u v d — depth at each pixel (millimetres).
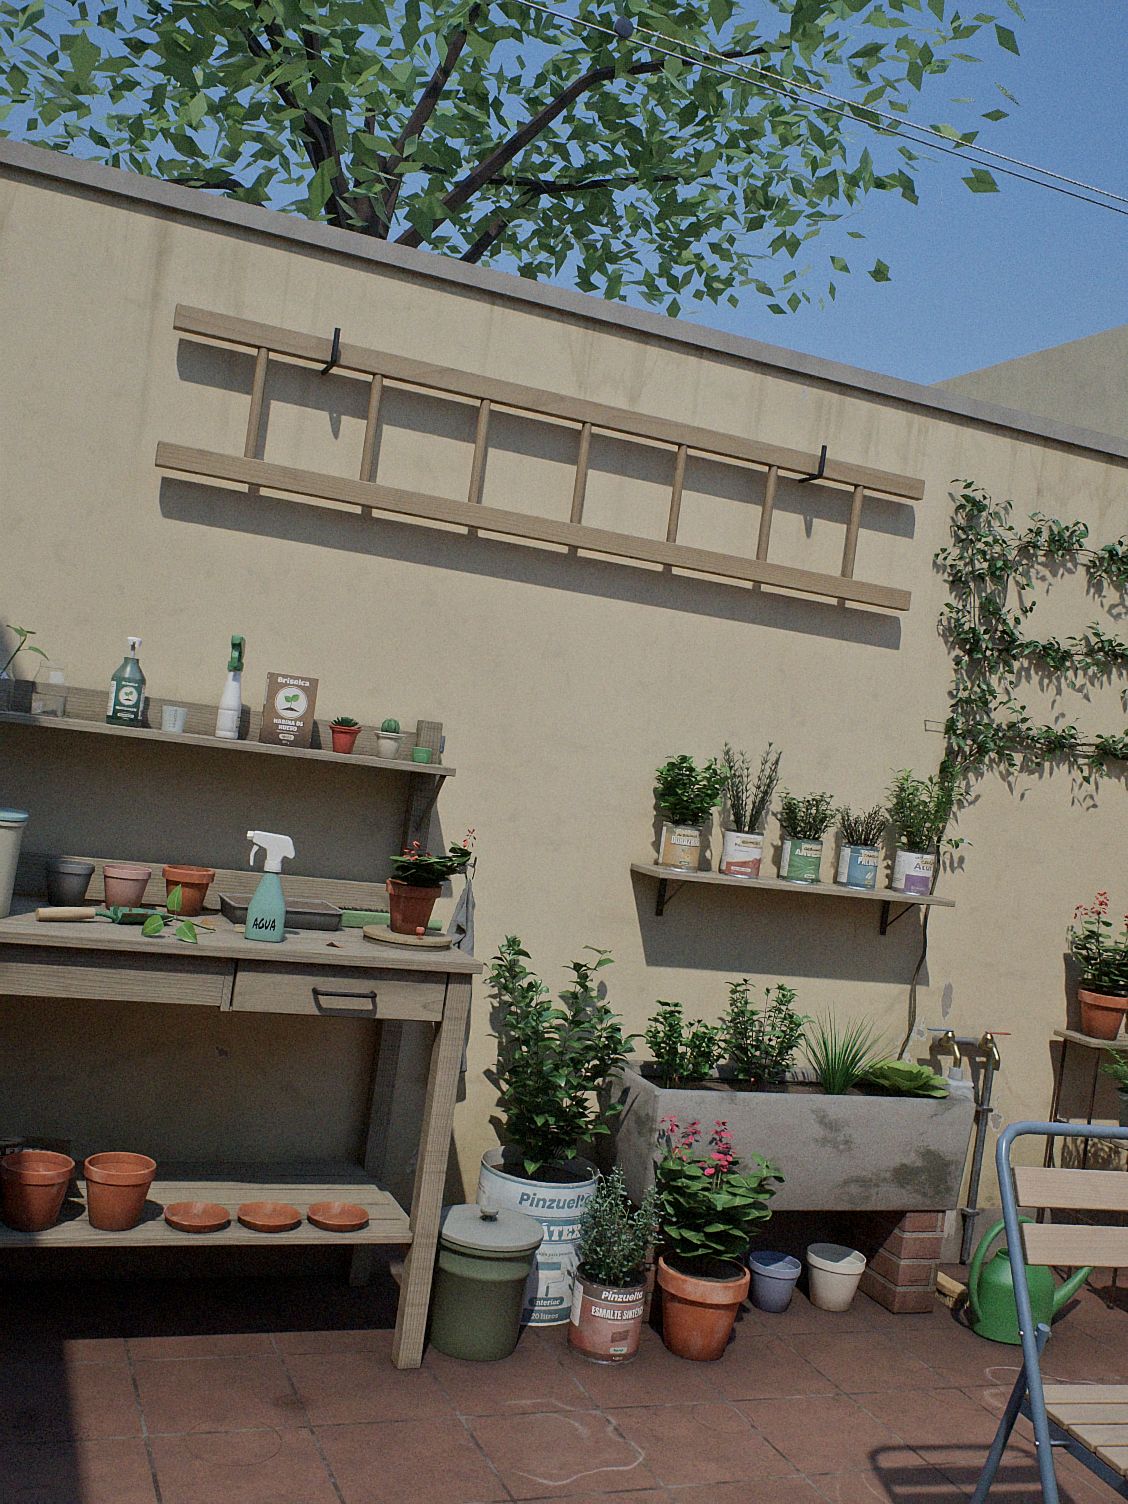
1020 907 4112
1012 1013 4119
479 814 3471
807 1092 3684
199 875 3023
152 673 3163
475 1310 3011
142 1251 3215
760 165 6643
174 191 3112
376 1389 2831
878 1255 3699
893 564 3890
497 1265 3008
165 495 3155
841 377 3776
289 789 3291
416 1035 3437
